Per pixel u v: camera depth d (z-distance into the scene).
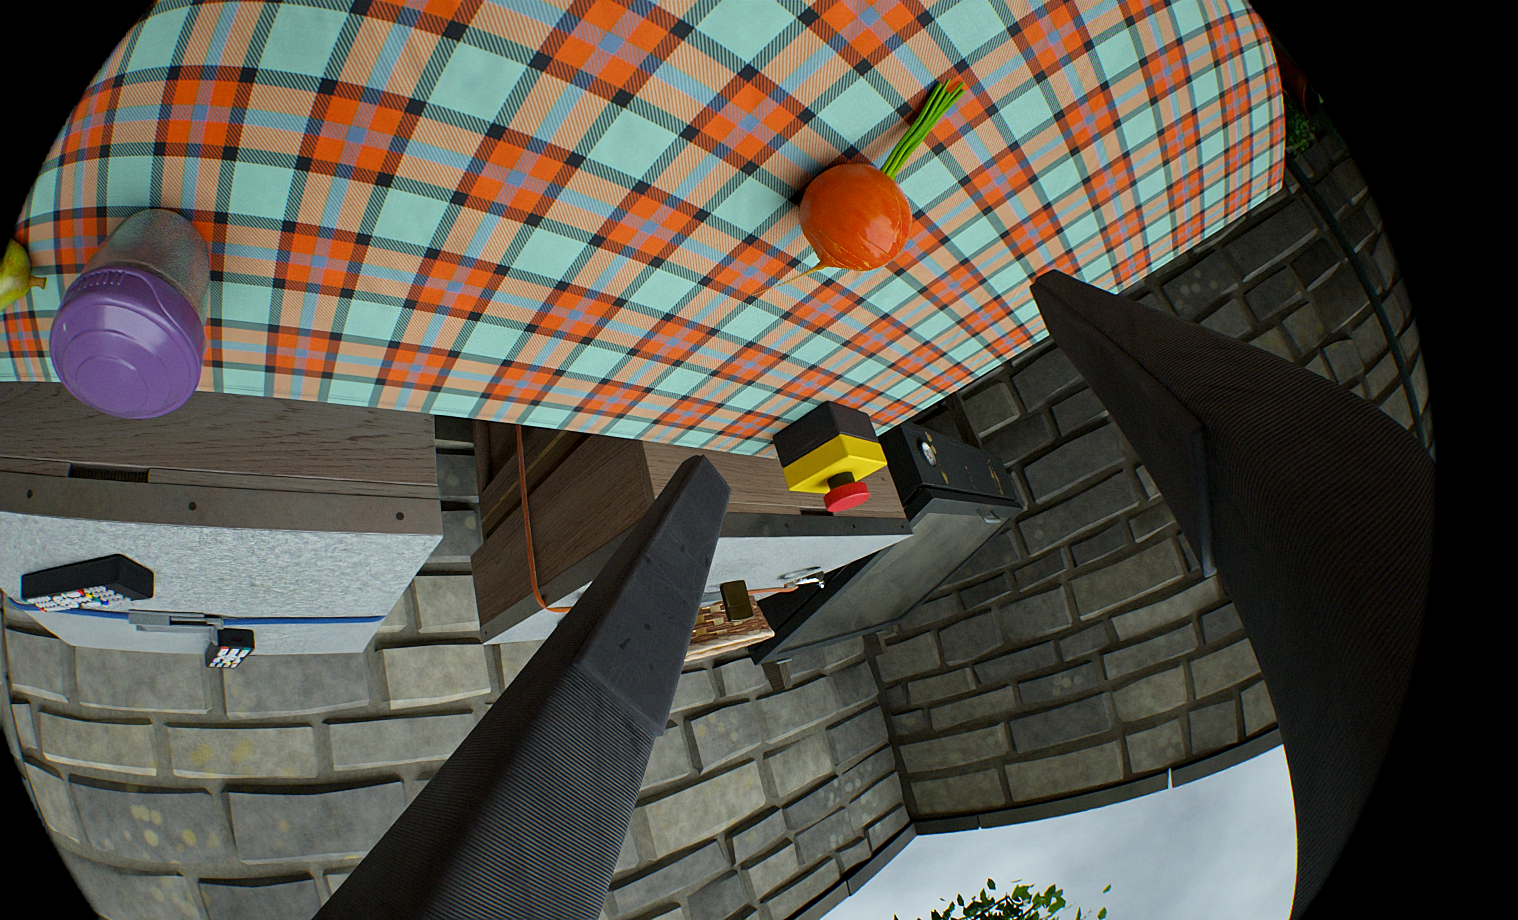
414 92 0.135
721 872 1.149
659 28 0.140
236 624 0.396
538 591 0.651
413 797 0.817
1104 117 0.187
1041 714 1.396
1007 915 1.462
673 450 0.542
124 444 0.206
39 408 0.149
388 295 0.221
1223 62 0.119
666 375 0.358
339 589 0.399
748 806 1.279
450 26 0.117
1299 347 0.808
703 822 1.169
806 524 0.638
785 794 1.366
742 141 0.197
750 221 0.243
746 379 0.388
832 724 1.628
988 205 0.255
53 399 0.161
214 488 0.248
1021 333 0.409
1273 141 0.164
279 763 0.669
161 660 0.578
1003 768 1.475
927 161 0.220
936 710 1.671
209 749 0.587
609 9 0.129
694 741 1.260
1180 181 0.230
